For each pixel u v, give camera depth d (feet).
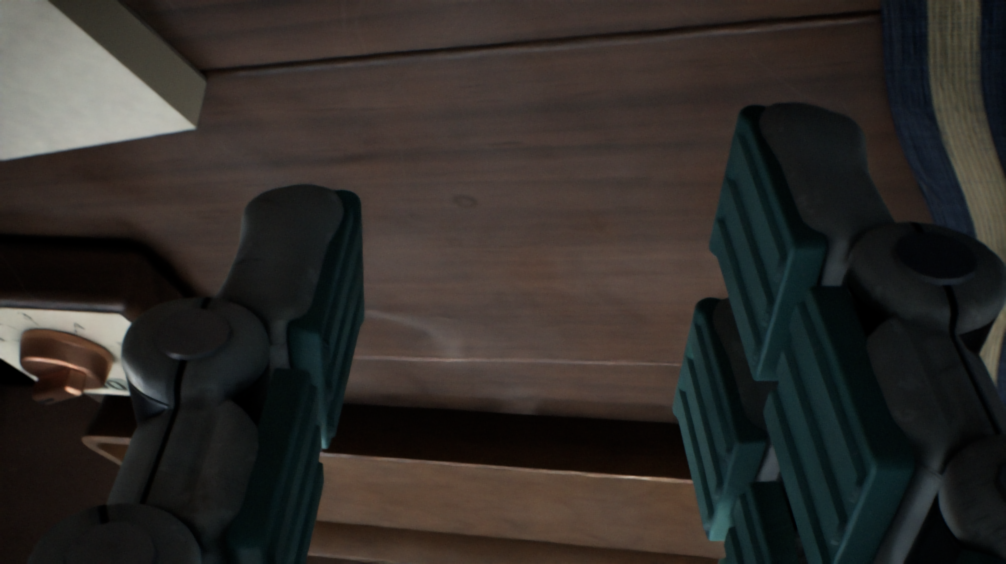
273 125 1.067
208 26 0.941
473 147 1.047
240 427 0.382
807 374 0.368
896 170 0.974
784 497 0.433
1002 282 0.374
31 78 0.970
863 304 0.380
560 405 1.643
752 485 0.436
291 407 0.391
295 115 1.045
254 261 0.440
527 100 0.966
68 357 1.426
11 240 1.410
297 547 0.398
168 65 0.971
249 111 1.051
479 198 1.131
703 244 1.145
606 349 1.429
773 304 0.407
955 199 0.992
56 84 0.972
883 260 0.377
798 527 0.378
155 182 1.209
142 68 0.947
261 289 0.427
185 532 0.353
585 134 0.999
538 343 1.446
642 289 1.259
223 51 0.970
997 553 0.305
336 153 1.095
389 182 1.130
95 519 0.353
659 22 0.848
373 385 1.692
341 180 1.142
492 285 1.310
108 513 0.355
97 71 0.944
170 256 1.379
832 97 0.897
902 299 0.367
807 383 0.375
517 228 1.176
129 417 1.884
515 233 1.186
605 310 1.324
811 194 0.400
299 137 1.079
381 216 1.199
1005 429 0.348
